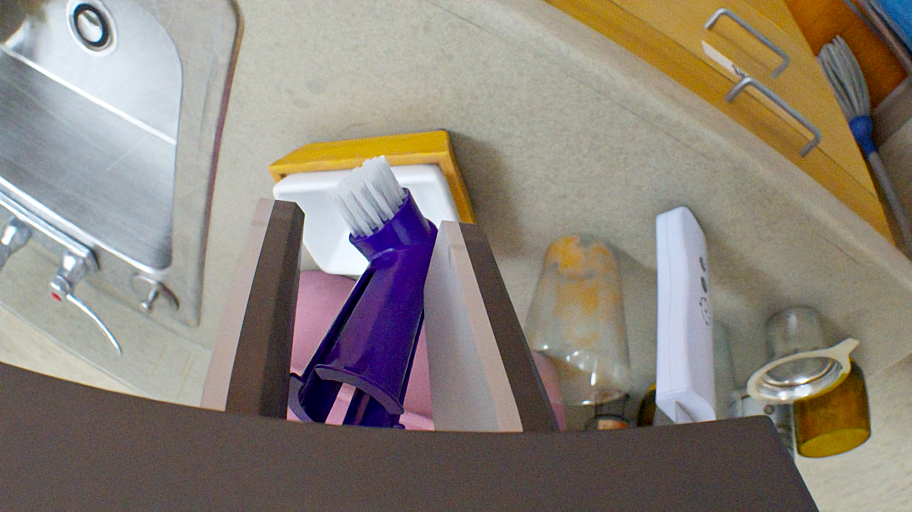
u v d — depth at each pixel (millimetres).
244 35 322
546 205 381
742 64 538
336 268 395
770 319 421
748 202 344
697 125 315
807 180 353
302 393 99
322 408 104
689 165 333
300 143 381
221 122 377
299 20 309
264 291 78
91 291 653
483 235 110
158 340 669
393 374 99
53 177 558
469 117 340
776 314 417
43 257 634
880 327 412
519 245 415
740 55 553
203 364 683
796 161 464
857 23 1051
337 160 334
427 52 312
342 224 397
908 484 706
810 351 357
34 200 532
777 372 422
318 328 432
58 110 600
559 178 362
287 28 314
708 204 352
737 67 522
